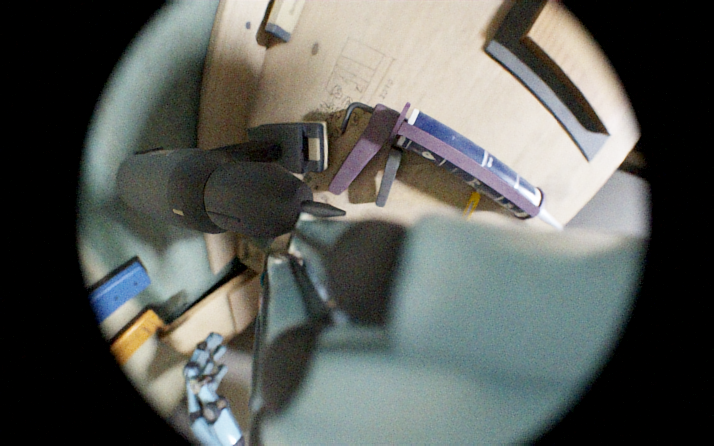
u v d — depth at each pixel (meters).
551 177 0.204
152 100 0.117
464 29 0.150
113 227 0.124
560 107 0.156
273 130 0.207
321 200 0.313
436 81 0.190
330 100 0.229
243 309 0.564
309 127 0.217
